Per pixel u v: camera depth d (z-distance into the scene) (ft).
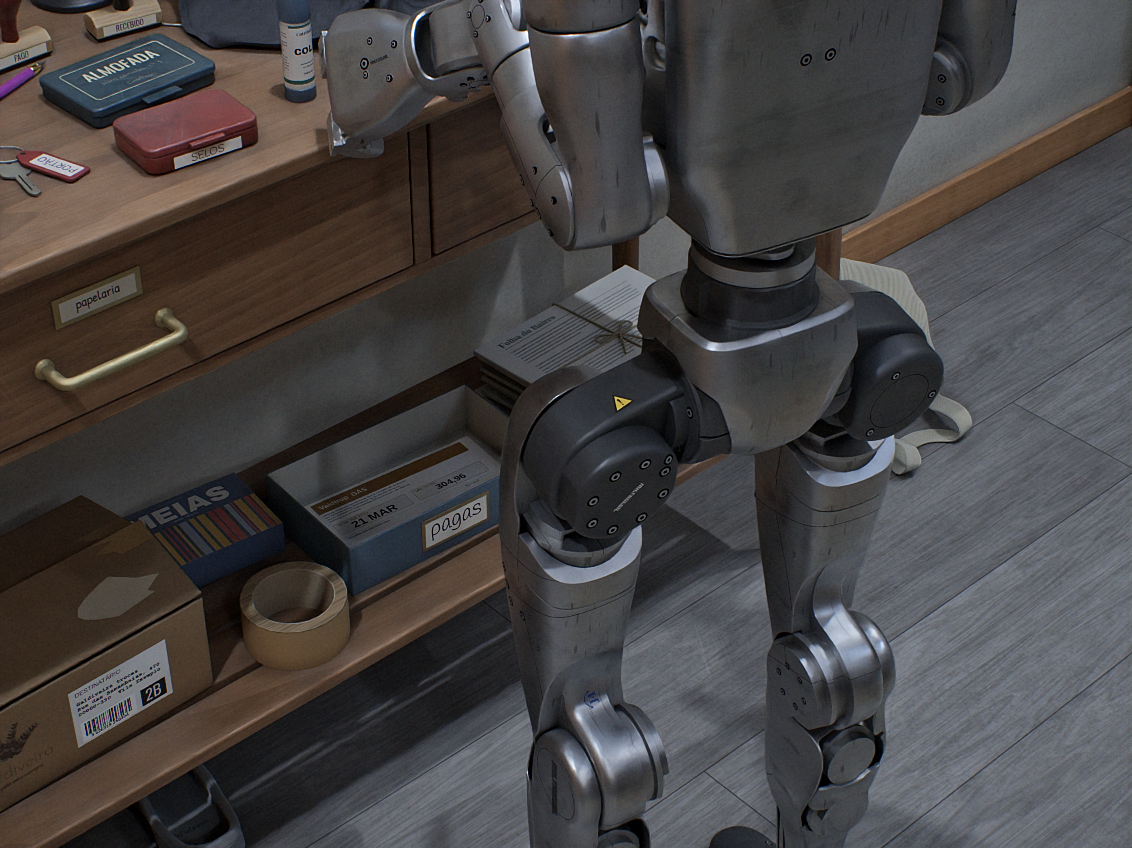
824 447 5.088
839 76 4.076
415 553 6.510
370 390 7.477
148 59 5.128
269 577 6.256
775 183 4.166
